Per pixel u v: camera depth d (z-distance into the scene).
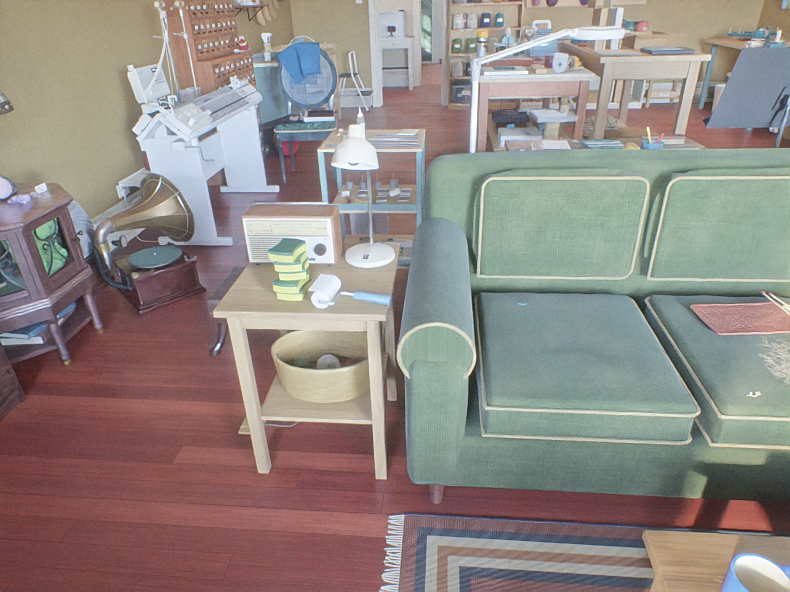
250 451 1.784
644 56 3.601
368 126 6.253
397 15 8.464
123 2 3.344
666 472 1.371
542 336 1.535
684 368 1.457
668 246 1.687
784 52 1.927
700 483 1.379
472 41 6.618
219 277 2.924
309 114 4.349
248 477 1.687
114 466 1.744
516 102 7.177
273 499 1.609
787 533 1.459
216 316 1.400
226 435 1.853
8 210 2.037
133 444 1.829
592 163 1.695
